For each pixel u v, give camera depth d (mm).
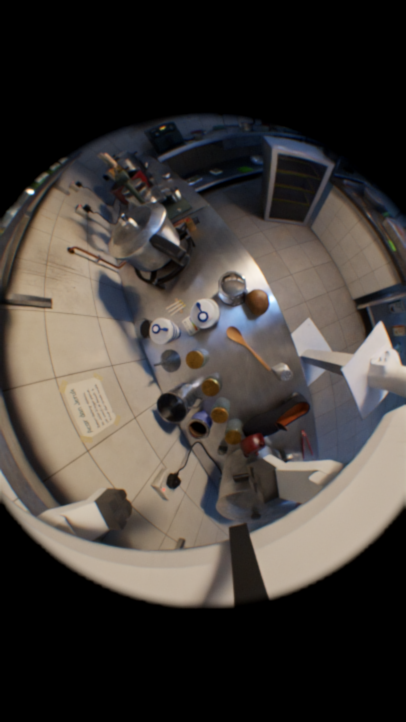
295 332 1111
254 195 936
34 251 160
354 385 382
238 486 341
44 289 218
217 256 470
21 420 116
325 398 1107
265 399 502
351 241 535
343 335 983
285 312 1121
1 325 99
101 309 439
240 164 688
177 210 451
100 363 375
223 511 345
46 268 217
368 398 362
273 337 466
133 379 490
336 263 861
